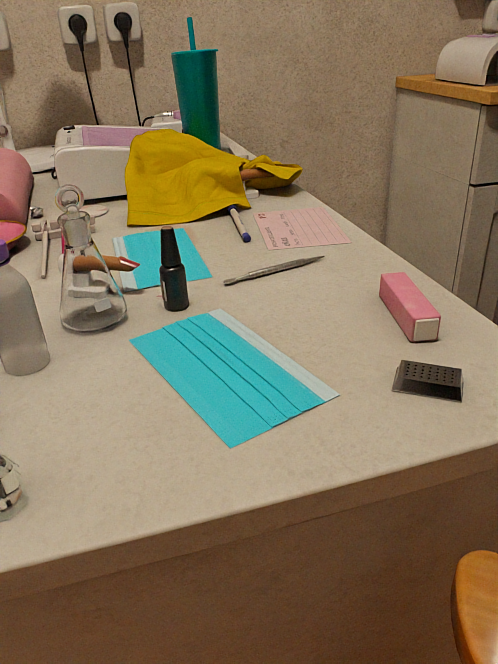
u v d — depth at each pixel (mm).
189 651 402
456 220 1313
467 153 1226
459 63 1225
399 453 344
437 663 542
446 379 391
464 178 1254
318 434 363
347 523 379
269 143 1443
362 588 427
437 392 389
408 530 405
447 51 1263
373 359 439
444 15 1404
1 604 322
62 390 420
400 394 397
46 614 337
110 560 301
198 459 348
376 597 440
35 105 1241
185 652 402
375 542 400
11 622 332
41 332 441
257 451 352
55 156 805
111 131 959
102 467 345
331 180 1547
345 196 1584
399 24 1384
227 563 363
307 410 385
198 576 361
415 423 368
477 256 1332
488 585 333
